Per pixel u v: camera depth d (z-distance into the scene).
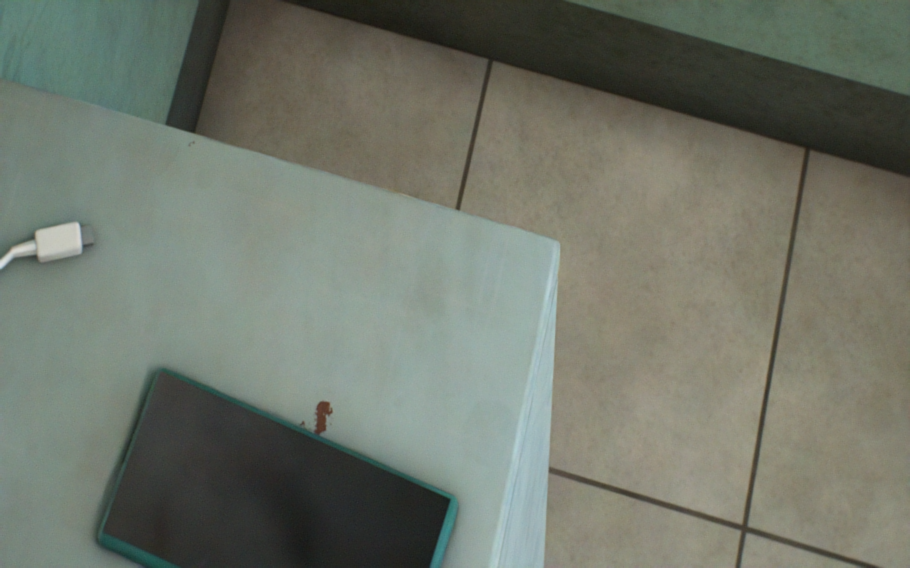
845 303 2.189
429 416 1.178
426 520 1.149
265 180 1.225
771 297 2.192
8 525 1.159
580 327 2.182
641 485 2.127
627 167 2.240
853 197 2.227
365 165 2.242
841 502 2.120
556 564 2.101
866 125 2.199
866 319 2.183
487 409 1.179
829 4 2.087
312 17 2.300
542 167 2.241
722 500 2.121
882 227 2.216
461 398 1.181
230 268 1.207
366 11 2.285
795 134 2.239
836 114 2.199
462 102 2.266
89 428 1.177
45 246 1.204
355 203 1.220
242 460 1.160
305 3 2.303
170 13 2.098
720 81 2.211
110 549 1.149
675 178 2.236
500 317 1.197
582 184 2.234
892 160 2.227
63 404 1.182
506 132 2.254
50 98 1.243
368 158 2.245
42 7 1.747
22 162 1.229
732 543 2.107
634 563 2.101
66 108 1.241
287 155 2.247
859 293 2.193
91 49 1.884
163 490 1.155
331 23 2.297
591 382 2.163
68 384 1.185
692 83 2.225
